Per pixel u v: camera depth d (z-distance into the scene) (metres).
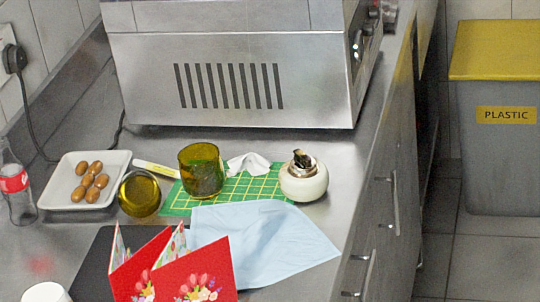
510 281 2.873
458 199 3.232
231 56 1.896
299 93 1.905
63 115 2.138
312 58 1.855
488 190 3.079
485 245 3.022
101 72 2.304
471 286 2.877
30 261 1.732
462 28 3.081
